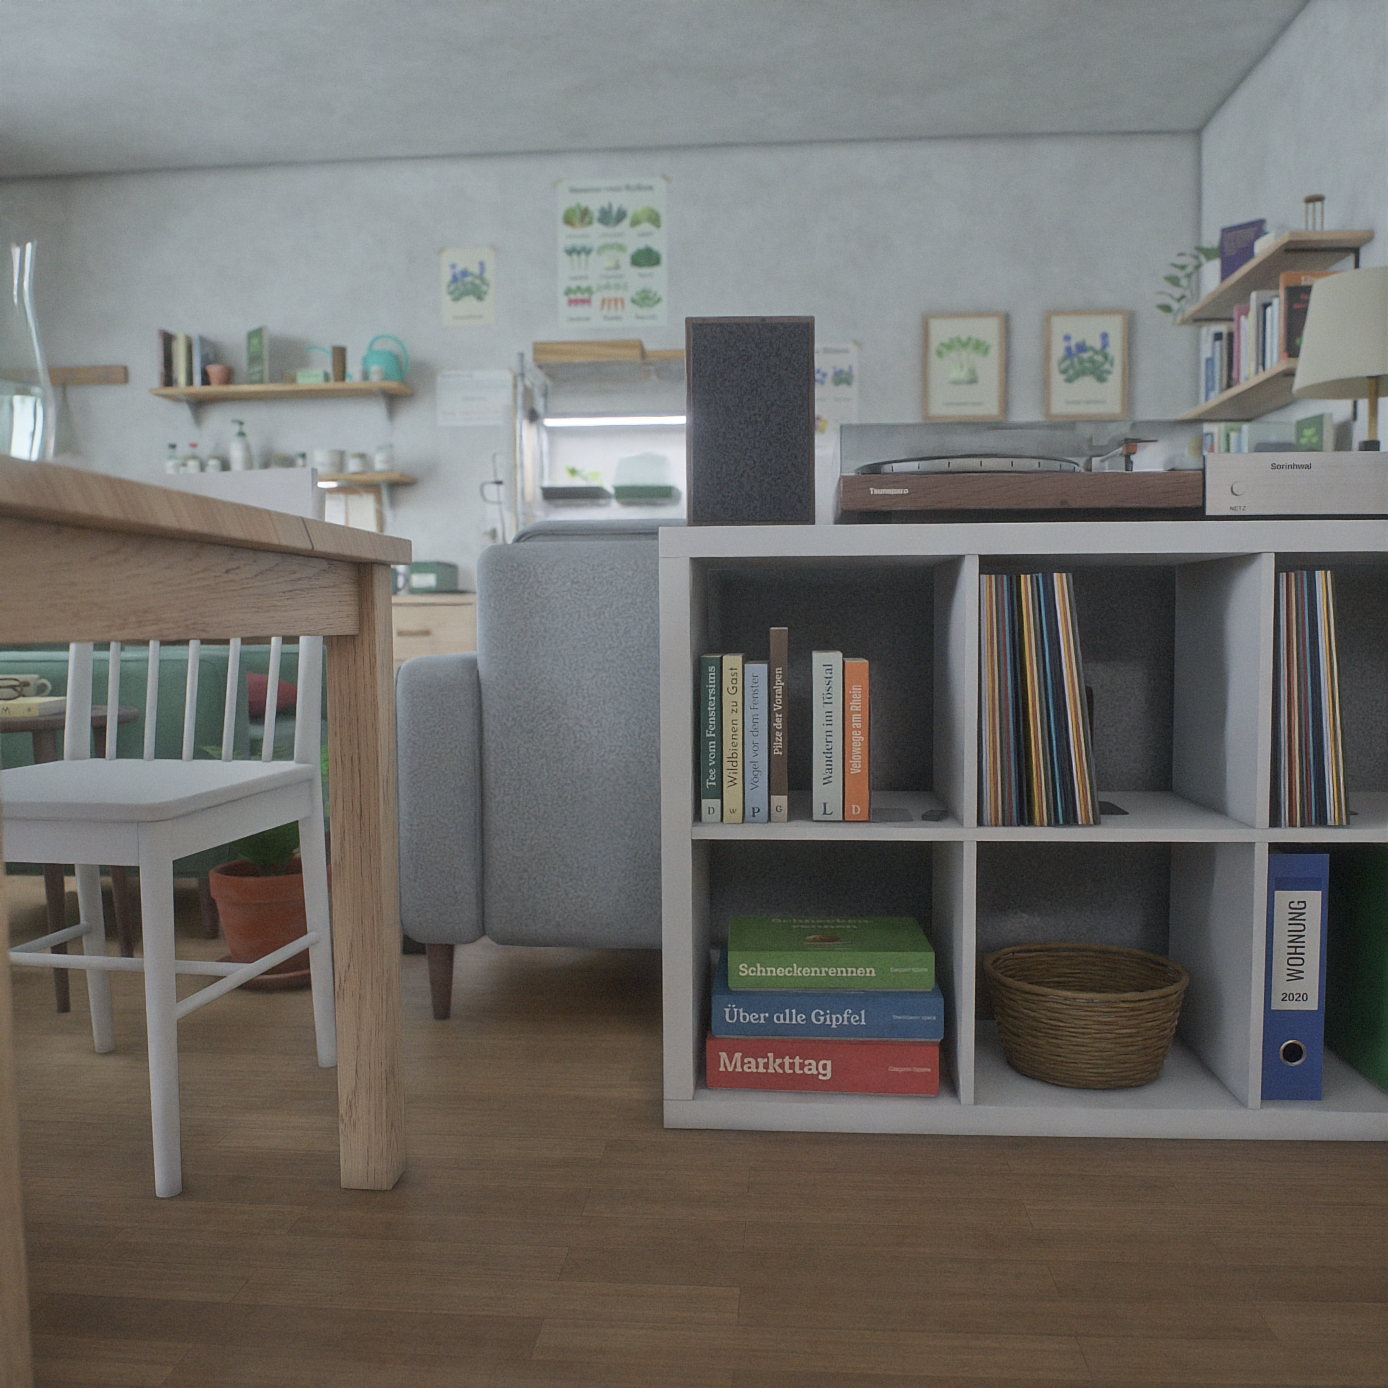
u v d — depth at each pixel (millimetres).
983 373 4758
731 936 1760
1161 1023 1653
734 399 1663
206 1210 1415
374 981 1451
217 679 2573
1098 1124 1601
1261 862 1568
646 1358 1125
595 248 4862
